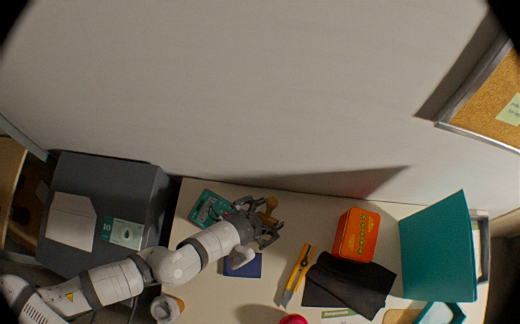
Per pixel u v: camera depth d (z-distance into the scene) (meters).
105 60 0.317
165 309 0.518
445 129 0.326
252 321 0.609
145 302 0.611
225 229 0.531
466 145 0.377
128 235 0.593
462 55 0.210
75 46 0.281
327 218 0.721
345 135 0.439
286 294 0.628
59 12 0.212
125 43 0.286
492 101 0.239
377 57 0.262
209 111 0.430
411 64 0.256
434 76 0.260
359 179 0.613
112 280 0.341
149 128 0.513
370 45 0.249
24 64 0.301
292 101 0.376
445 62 0.231
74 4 0.207
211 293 0.638
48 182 0.985
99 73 0.346
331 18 0.227
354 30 0.235
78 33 0.257
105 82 0.369
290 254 0.683
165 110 0.441
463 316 0.527
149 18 0.247
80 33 0.258
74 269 0.550
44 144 0.706
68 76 0.350
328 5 0.212
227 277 0.657
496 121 0.270
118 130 0.537
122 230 0.597
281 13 0.233
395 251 0.676
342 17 0.223
